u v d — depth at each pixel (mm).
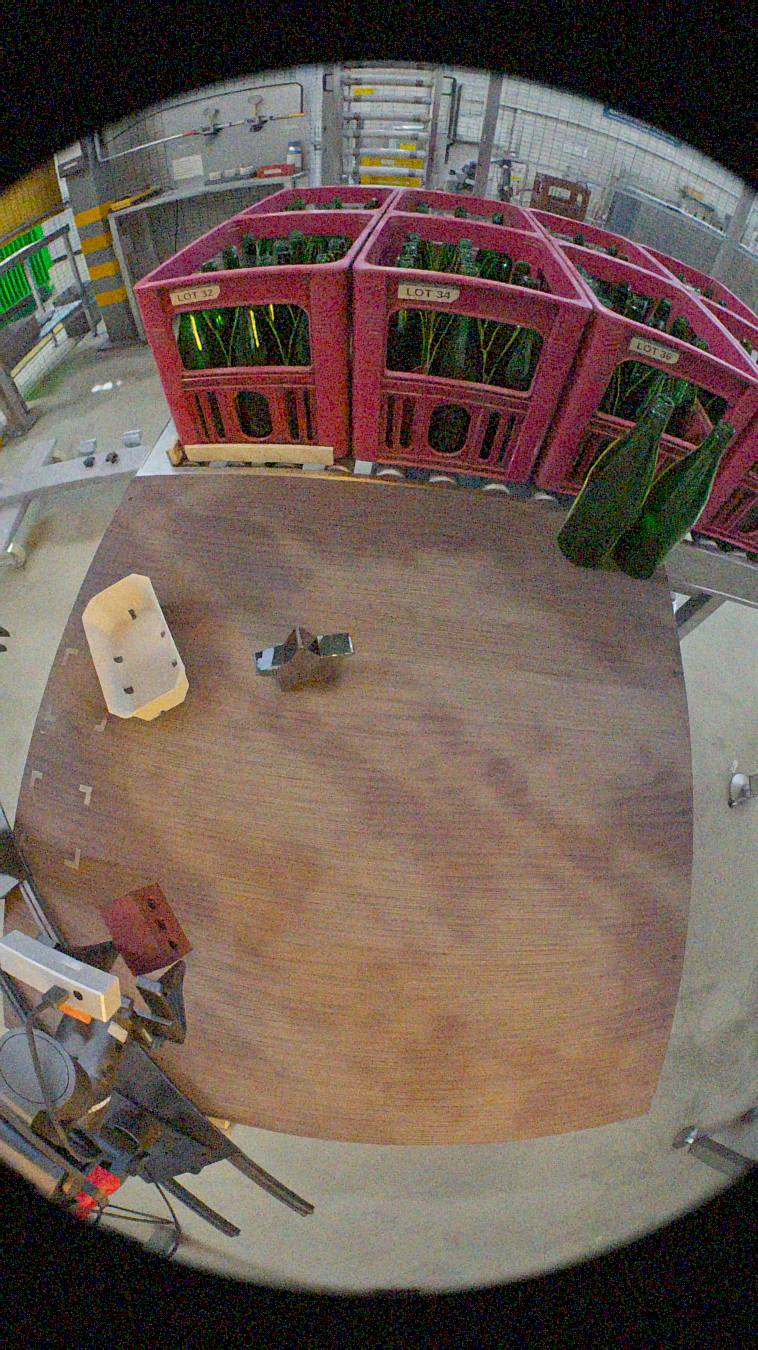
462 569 673
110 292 1667
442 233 584
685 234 1381
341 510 705
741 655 1392
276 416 662
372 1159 790
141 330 1891
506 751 578
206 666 603
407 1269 549
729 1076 822
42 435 1703
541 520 718
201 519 693
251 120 874
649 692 616
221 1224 277
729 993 955
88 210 1101
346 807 547
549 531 711
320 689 598
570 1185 711
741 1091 781
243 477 728
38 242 1138
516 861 529
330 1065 426
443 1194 729
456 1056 435
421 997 465
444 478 741
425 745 578
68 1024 222
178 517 694
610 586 679
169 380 575
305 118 927
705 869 1118
